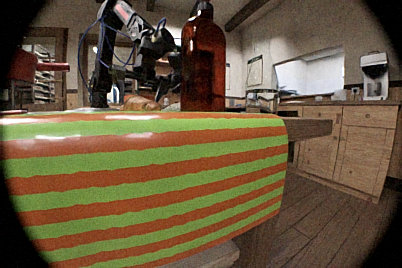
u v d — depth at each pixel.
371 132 0.880
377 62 0.867
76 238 0.089
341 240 0.624
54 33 1.546
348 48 1.314
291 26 1.952
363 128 0.934
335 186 1.191
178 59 0.442
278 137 0.184
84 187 0.091
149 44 0.267
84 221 0.092
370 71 0.952
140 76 0.335
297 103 1.483
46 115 0.090
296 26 1.876
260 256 0.371
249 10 2.147
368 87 0.990
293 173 1.636
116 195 0.101
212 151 0.137
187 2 2.169
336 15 1.347
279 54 2.244
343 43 1.352
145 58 0.317
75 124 0.093
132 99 0.298
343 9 1.258
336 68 3.631
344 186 1.113
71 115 0.098
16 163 0.068
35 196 0.074
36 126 0.080
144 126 0.115
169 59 0.450
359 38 1.186
